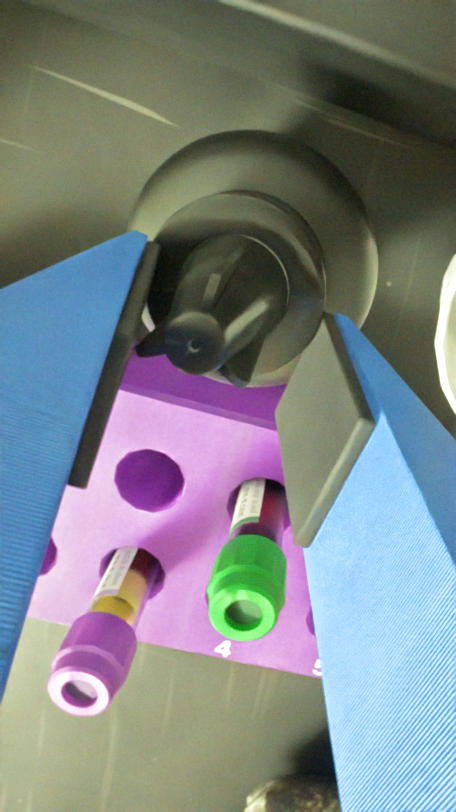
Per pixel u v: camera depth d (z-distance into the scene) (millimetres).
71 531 176
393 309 198
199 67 168
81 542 177
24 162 174
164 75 168
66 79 166
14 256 183
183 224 86
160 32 139
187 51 159
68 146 173
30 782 266
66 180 176
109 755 262
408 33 92
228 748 265
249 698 255
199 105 172
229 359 66
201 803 277
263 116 174
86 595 184
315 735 265
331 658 64
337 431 75
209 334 61
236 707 256
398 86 110
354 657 59
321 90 151
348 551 67
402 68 95
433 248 192
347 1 90
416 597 53
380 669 55
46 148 173
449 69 94
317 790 241
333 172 106
